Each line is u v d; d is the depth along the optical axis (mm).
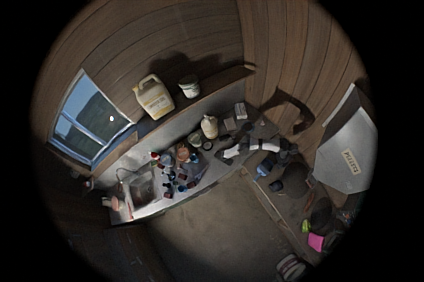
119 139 765
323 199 390
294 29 220
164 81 644
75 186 593
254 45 579
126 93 543
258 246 795
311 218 362
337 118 220
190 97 666
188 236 1181
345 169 137
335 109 256
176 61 579
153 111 587
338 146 183
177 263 825
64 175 408
